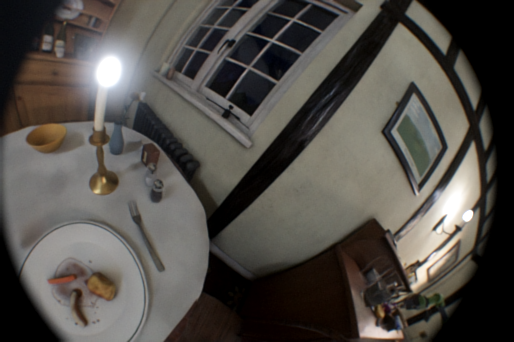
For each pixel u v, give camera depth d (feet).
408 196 0.962
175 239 0.841
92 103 1.962
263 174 1.891
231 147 2.009
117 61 1.806
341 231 1.631
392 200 1.139
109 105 2.714
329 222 1.690
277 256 2.254
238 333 0.782
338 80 1.119
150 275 0.498
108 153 0.835
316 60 1.156
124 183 0.824
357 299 0.630
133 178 0.934
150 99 2.569
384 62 0.664
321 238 1.802
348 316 0.487
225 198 2.292
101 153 0.508
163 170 1.299
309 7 0.897
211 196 2.445
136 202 0.813
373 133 1.128
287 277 1.955
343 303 0.685
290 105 1.515
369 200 1.342
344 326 0.410
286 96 1.497
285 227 2.012
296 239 1.991
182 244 0.844
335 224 1.654
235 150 1.996
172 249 0.759
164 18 1.667
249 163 1.964
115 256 0.404
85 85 1.026
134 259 0.477
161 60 2.155
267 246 2.270
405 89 0.629
